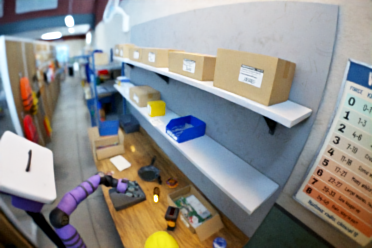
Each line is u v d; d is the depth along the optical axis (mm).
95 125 3613
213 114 989
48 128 3188
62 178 2267
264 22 588
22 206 394
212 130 1024
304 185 580
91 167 2627
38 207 438
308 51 475
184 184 1425
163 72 912
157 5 1290
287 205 667
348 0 293
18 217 1413
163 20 1234
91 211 1865
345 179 426
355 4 279
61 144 3084
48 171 481
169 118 1262
